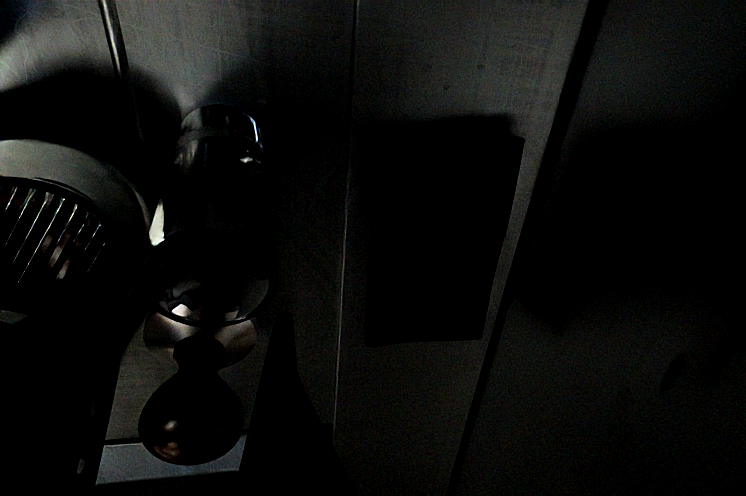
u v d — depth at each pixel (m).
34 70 0.264
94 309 0.313
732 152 0.193
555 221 0.316
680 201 0.218
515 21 0.269
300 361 0.407
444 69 0.280
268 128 0.293
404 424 0.462
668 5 0.223
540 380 0.341
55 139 0.252
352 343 0.395
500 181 0.295
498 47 0.276
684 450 0.220
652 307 0.236
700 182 0.207
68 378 0.153
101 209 0.275
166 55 0.265
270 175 0.310
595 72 0.273
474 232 0.312
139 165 0.278
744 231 0.189
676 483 0.226
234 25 0.260
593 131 0.276
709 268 0.204
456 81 0.284
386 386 0.429
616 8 0.256
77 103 0.268
